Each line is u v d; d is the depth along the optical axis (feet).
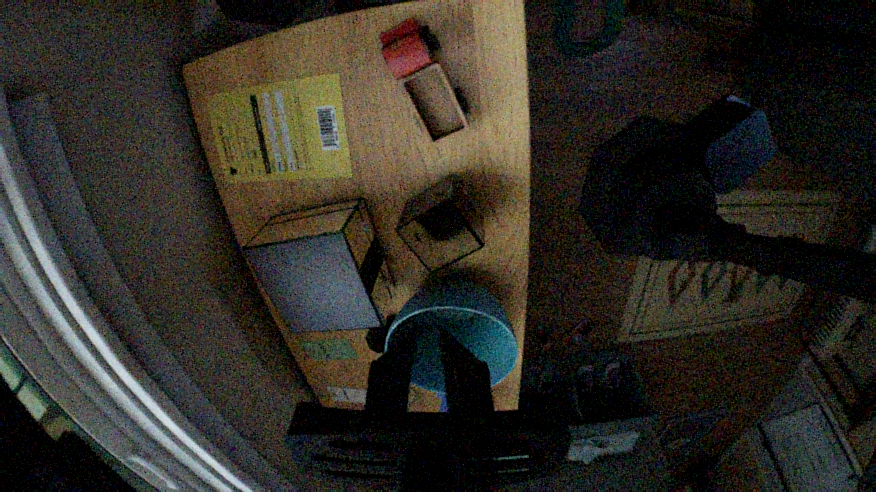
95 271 0.878
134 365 0.940
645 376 5.836
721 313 4.870
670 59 3.055
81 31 0.714
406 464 0.487
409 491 0.442
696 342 5.290
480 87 1.275
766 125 1.016
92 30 0.763
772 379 5.966
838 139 1.674
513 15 1.114
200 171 1.526
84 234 0.835
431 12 1.133
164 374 1.157
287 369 2.252
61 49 0.650
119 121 0.995
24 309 0.686
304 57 1.245
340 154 1.463
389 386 0.616
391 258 1.738
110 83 0.916
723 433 7.360
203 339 1.486
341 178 1.527
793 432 6.410
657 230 1.080
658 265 4.466
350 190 1.556
